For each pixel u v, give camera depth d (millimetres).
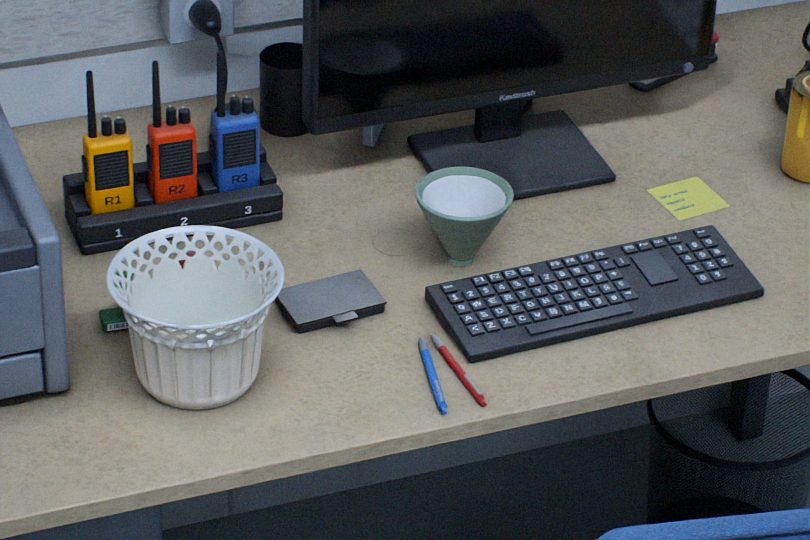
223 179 2790
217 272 2571
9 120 2976
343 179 2903
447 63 2818
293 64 2996
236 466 2441
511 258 2773
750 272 2741
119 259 2510
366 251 2775
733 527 2153
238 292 2570
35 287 2430
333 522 3487
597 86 2923
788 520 2164
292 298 2664
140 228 2751
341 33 2739
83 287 2695
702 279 2719
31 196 2468
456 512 3516
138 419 2500
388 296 2701
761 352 2637
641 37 2903
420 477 3580
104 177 2726
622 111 3061
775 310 2704
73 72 2970
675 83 3125
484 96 2867
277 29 3044
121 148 2713
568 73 2893
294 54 2987
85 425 2489
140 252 2535
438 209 2749
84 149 2718
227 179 2792
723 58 3186
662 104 3079
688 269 2736
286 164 2927
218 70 2723
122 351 2598
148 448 2461
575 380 2582
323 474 3515
